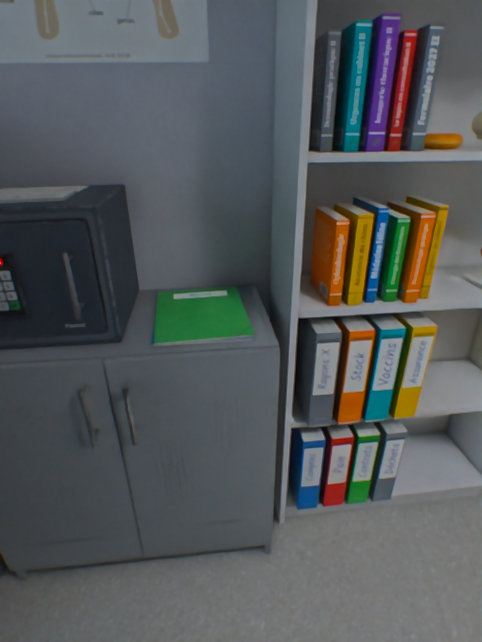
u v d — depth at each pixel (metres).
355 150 0.836
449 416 1.596
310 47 0.718
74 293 0.799
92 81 0.964
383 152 0.833
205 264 1.216
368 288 1.003
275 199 1.083
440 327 1.385
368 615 1.090
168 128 1.031
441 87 1.027
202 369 0.877
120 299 0.920
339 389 1.102
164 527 1.111
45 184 1.060
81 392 0.818
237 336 0.910
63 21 0.901
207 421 0.948
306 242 1.184
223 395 0.917
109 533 1.097
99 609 1.111
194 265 1.213
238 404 0.935
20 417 0.882
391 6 0.932
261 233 1.190
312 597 1.135
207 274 1.232
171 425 0.941
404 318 1.060
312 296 1.067
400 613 1.093
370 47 0.783
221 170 1.094
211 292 1.156
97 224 0.780
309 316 0.989
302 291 1.101
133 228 1.141
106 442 0.943
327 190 1.119
